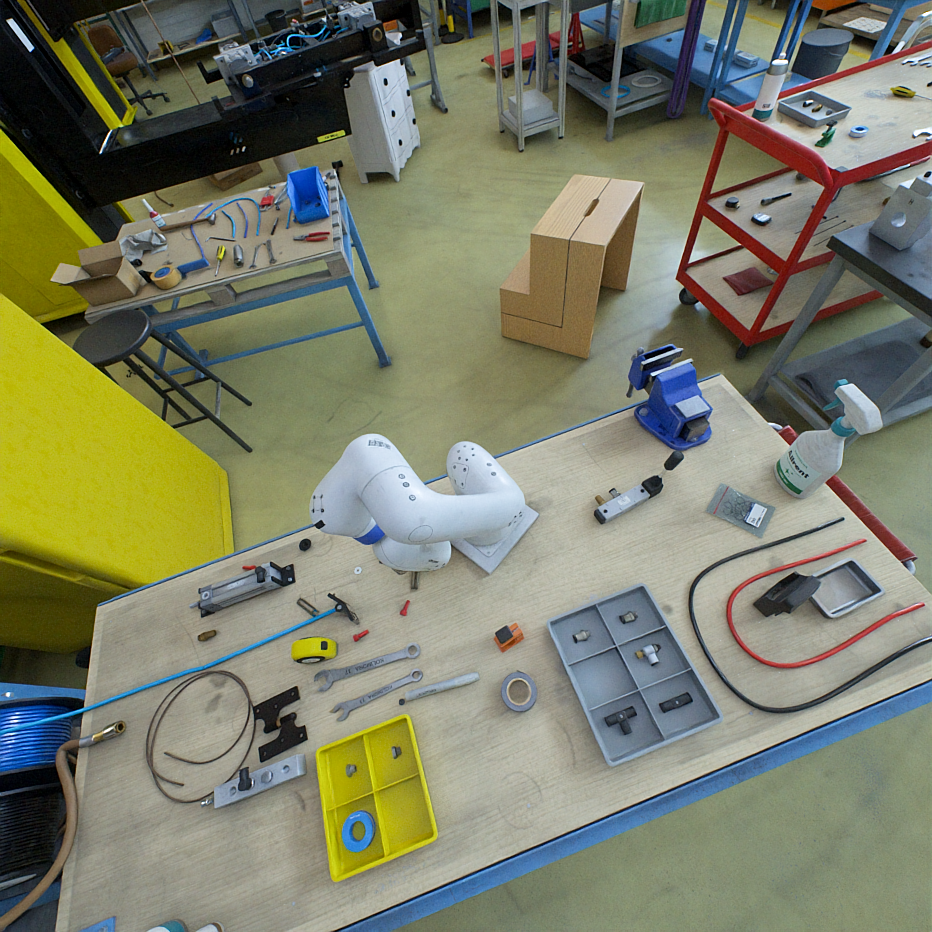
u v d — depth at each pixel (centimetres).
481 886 70.0
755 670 76.2
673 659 78.7
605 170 326.8
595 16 444.0
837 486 95.2
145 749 84.2
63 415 139.0
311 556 100.2
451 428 223.6
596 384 224.5
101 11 398.9
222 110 235.9
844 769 134.0
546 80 405.3
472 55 487.6
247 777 74.7
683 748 72.1
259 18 637.0
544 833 69.2
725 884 125.1
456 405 231.0
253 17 634.3
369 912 67.4
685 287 229.3
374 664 85.4
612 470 100.2
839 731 73.4
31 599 135.2
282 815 75.5
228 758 81.3
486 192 335.5
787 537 86.3
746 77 335.3
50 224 271.6
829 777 133.6
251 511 215.3
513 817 70.8
